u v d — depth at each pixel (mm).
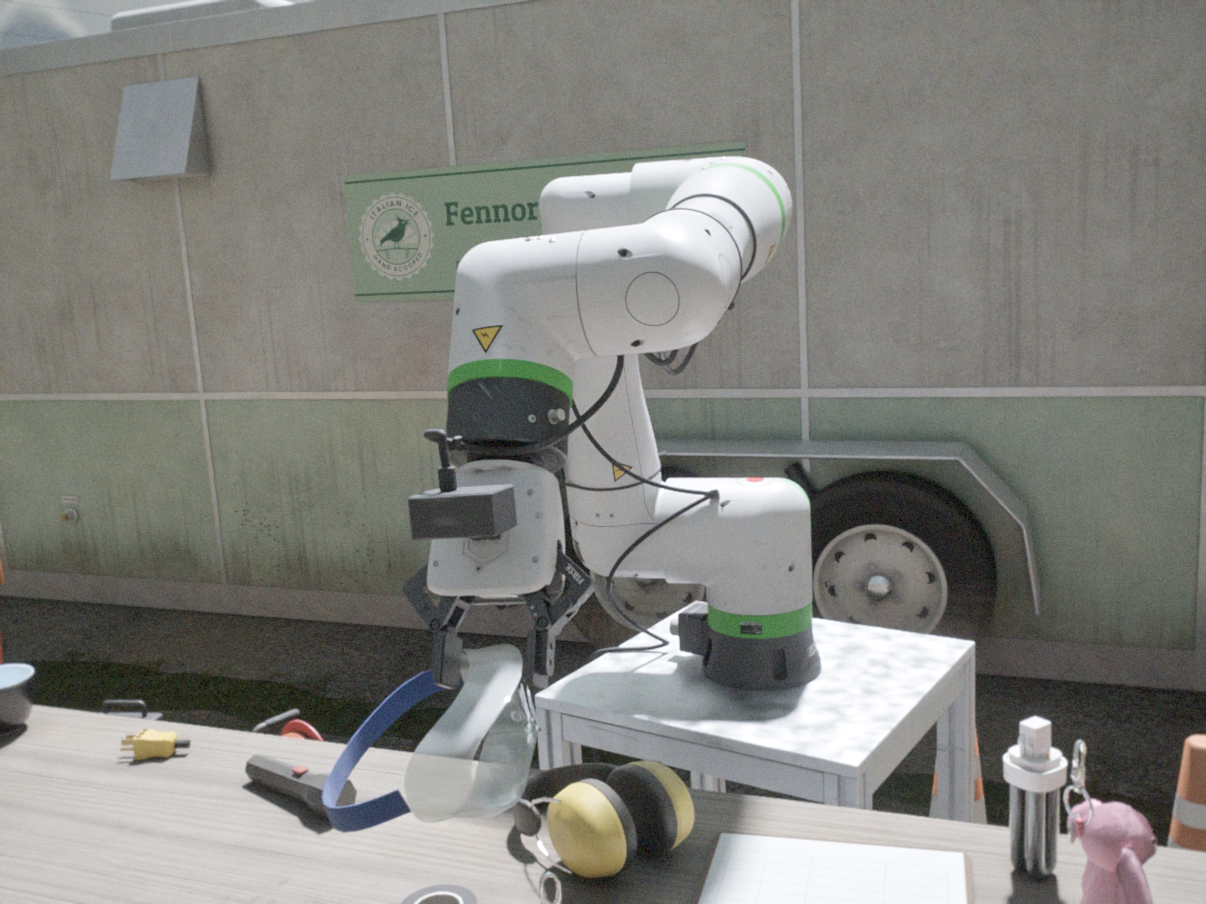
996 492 3408
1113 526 3507
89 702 3923
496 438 893
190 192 4499
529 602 878
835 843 1053
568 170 3912
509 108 3953
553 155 3928
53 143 4697
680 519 1448
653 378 3953
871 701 1395
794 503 1435
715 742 1330
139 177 4398
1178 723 3301
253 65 4286
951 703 1503
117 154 4459
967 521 3466
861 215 3599
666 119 3763
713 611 1481
